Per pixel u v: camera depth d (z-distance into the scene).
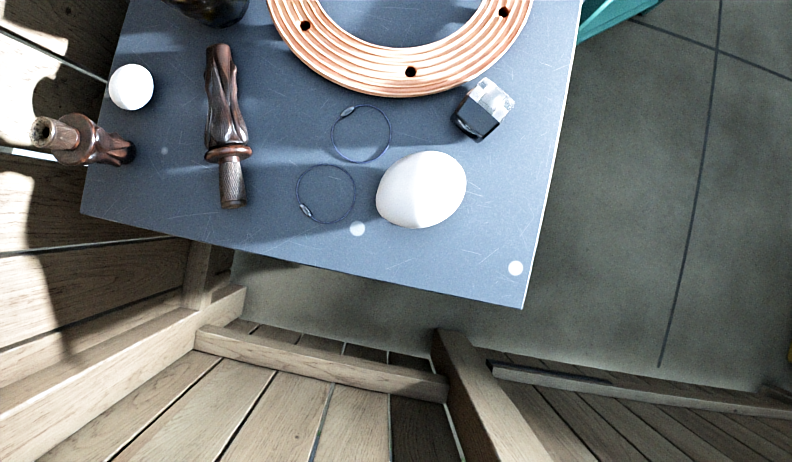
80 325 0.673
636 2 1.356
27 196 0.504
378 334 1.521
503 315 1.530
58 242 0.584
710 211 1.538
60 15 0.481
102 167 0.504
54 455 0.547
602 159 1.521
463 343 1.369
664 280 1.541
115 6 0.583
